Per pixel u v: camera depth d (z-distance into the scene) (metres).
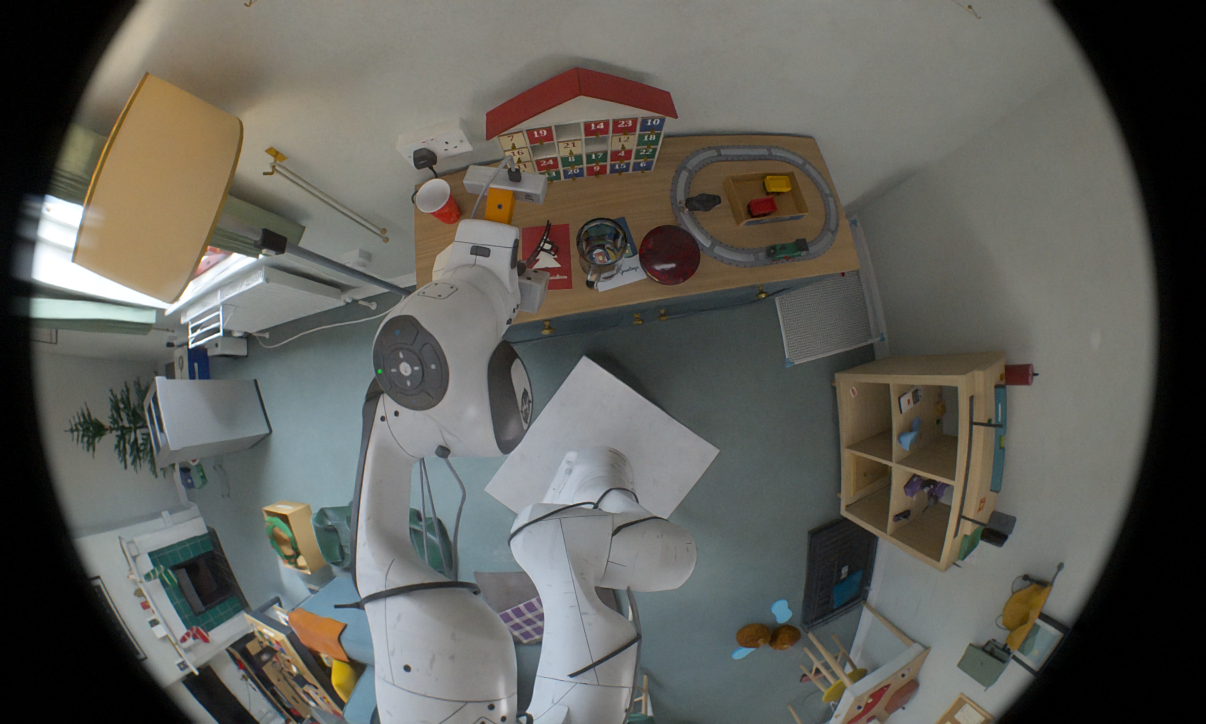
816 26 0.383
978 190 0.663
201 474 1.374
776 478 1.437
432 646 0.142
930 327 1.084
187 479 1.314
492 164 0.762
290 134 0.434
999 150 0.490
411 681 0.118
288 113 0.383
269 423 1.462
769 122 0.730
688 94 0.623
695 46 0.477
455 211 0.710
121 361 0.902
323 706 0.837
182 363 1.249
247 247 0.605
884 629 1.062
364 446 0.277
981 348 0.785
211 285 0.782
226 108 0.274
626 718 0.200
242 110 0.305
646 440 0.756
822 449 1.446
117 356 0.811
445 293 0.257
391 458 0.283
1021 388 0.564
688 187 0.746
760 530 1.413
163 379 0.747
